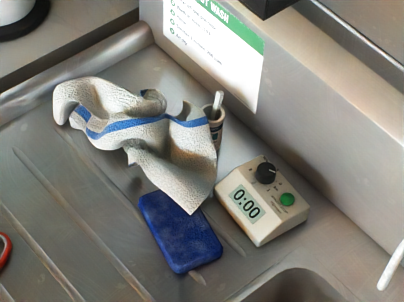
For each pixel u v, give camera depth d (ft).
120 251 3.391
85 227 3.446
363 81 3.138
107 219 3.480
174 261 3.315
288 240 3.460
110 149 3.607
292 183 3.636
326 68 3.216
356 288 3.340
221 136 3.686
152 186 3.592
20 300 3.239
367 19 3.164
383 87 3.098
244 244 3.438
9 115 3.757
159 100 3.655
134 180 3.606
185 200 3.462
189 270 3.346
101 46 3.965
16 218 3.463
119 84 3.935
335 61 3.201
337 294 3.343
